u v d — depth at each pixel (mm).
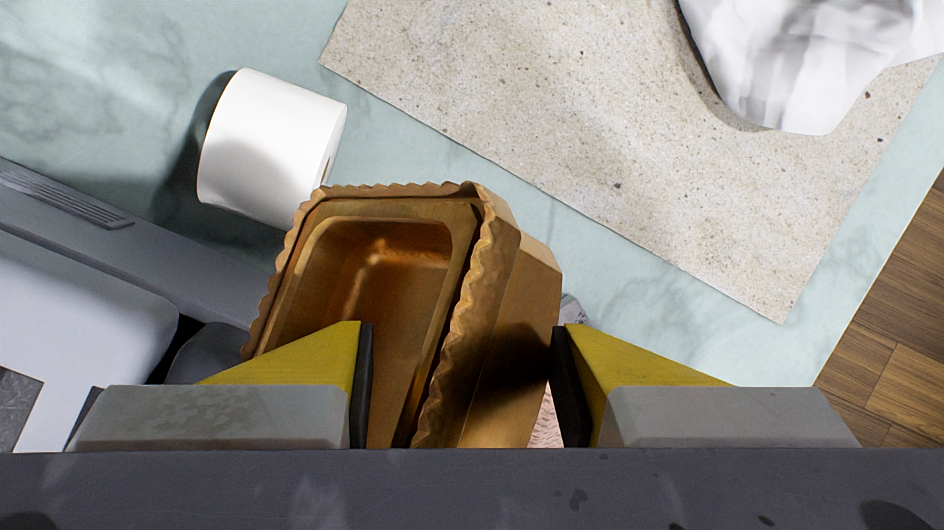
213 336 253
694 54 392
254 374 94
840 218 417
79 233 287
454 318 102
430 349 105
